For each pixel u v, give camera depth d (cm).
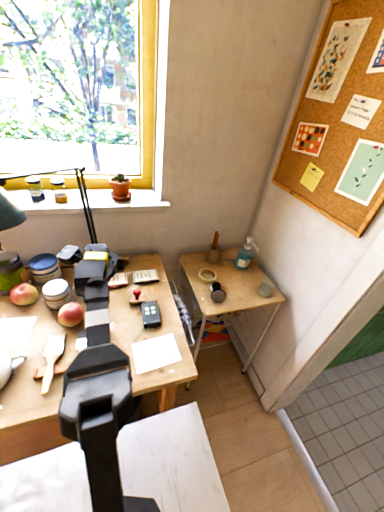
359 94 69.7
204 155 98.5
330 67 77.7
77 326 80.7
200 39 74.9
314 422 132.2
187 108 85.8
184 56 76.3
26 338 75.0
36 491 50.9
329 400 143.0
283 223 107.4
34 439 112.1
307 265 96.0
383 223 67.6
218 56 79.0
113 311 87.5
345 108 74.1
